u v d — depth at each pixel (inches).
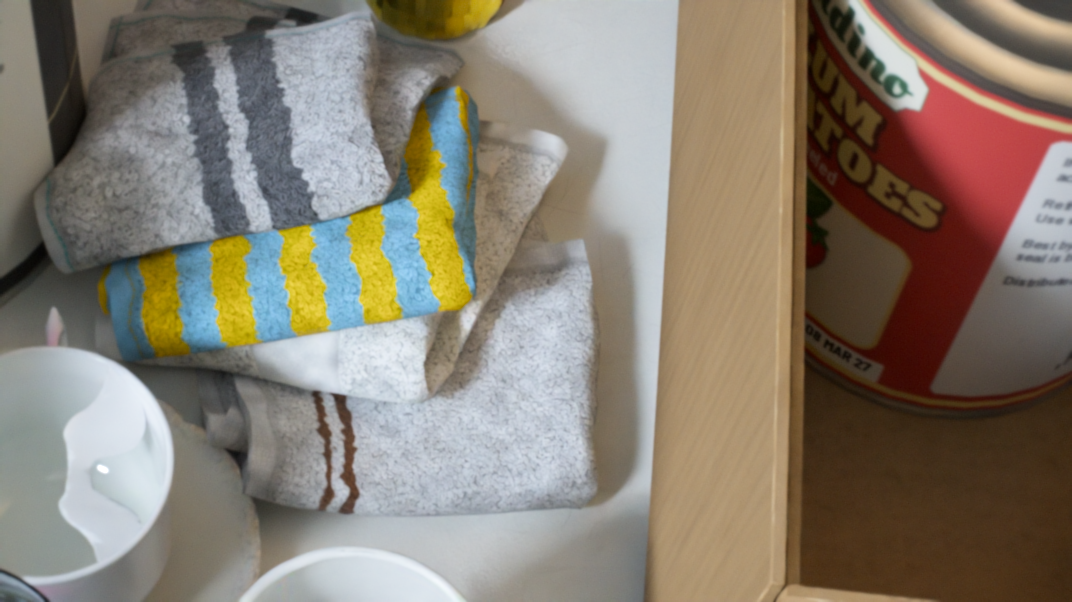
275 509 27.23
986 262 25.57
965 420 28.78
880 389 28.50
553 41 31.86
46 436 26.33
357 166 26.85
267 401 27.02
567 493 27.06
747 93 24.44
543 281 28.65
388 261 26.66
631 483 27.94
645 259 29.88
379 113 28.21
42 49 25.72
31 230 27.88
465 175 27.92
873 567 27.43
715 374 23.68
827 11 24.71
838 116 25.32
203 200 26.95
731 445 22.14
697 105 27.95
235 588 26.09
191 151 27.46
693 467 24.09
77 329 28.38
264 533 27.03
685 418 25.12
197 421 27.81
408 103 28.35
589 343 28.08
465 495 26.87
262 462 26.21
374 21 29.96
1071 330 27.22
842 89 24.98
